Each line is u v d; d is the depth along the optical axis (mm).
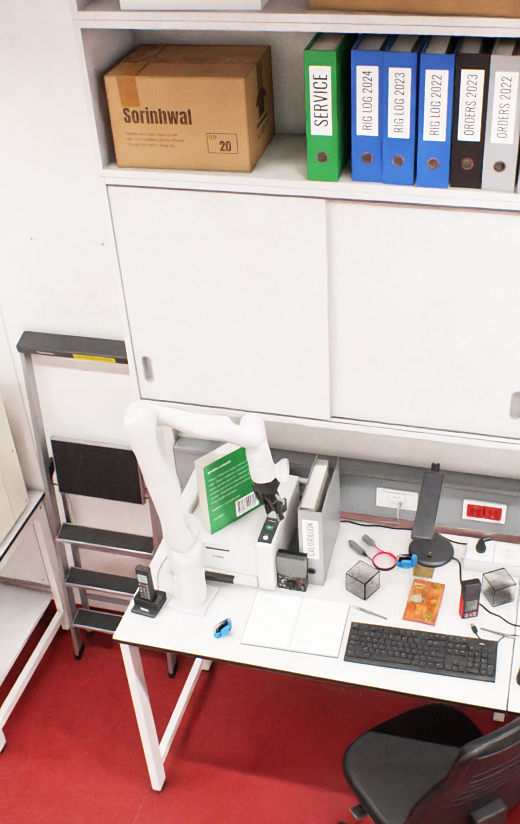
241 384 2846
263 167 2489
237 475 3074
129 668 3156
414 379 2700
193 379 2883
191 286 2689
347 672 2879
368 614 3055
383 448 3271
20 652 4163
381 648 2917
